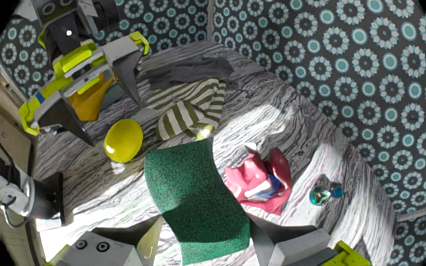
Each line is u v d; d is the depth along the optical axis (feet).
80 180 0.652
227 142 0.940
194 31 1.766
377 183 0.798
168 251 0.541
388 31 0.277
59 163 0.668
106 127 0.917
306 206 0.721
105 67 0.370
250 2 1.097
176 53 1.641
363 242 0.503
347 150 0.997
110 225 0.553
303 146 0.975
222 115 1.067
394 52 0.323
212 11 1.570
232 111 1.100
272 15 1.040
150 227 0.247
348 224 0.619
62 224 0.415
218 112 1.035
